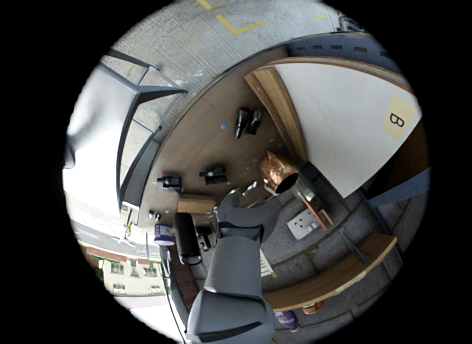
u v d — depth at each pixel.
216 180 0.256
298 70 0.072
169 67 0.406
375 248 0.077
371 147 0.054
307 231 0.300
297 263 0.278
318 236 0.290
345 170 0.132
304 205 0.379
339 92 0.053
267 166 0.262
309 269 0.237
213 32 0.302
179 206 0.244
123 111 0.065
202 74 0.601
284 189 0.292
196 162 0.218
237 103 0.169
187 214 0.299
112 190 0.113
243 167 0.290
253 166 0.304
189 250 0.207
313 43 0.058
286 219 0.397
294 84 0.100
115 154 0.090
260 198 0.466
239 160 0.268
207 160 0.228
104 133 0.054
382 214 0.140
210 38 0.346
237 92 0.154
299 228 0.323
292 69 0.077
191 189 0.263
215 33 0.316
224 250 0.101
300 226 0.324
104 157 0.071
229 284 0.057
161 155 0.166
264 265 0.340
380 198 0.124
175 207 0.281
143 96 0.091
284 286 0.240
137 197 0.342
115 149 0.086
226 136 0.209
